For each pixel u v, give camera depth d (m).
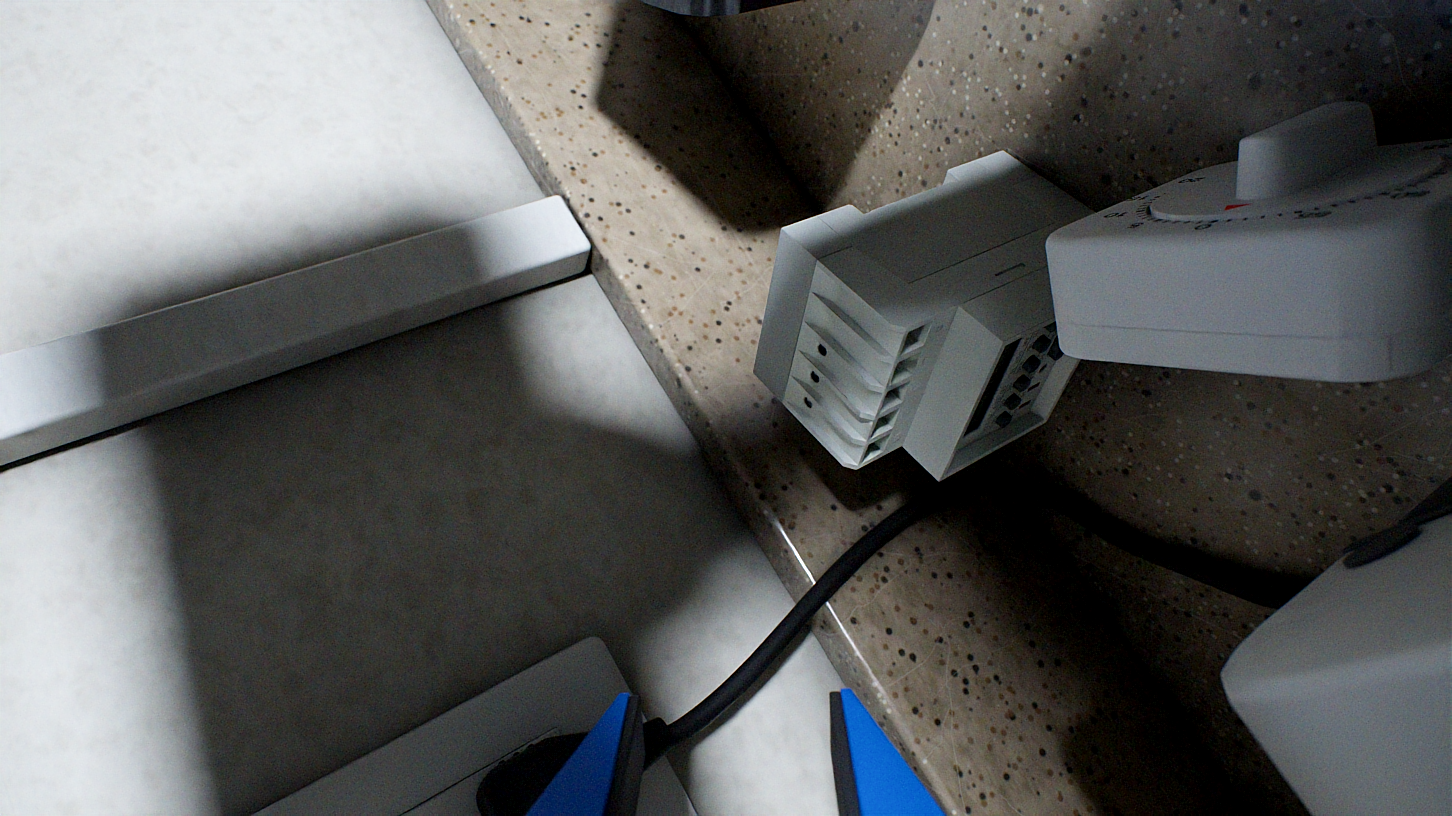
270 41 0.352
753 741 0.281
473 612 0.277
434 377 0.307
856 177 0.336
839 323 0.236
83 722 0.238
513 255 0.316
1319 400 0.228
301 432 0.287
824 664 0.298
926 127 0.301
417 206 0.336
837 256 0.235
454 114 0.359
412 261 0.304
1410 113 0.192
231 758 0.243
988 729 0.281
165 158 0.318
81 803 0.230
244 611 0.260
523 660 0.274
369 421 0.295
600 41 0.370
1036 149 0.269
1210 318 0.169
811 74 0.336
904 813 0.134
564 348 0.325
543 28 0.364
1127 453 0.281
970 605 0.299
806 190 0.363
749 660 0.265
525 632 0.278
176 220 0.308
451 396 0.306
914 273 0.233
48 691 0.239
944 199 0.258
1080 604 0.310
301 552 0.271
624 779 0.148
